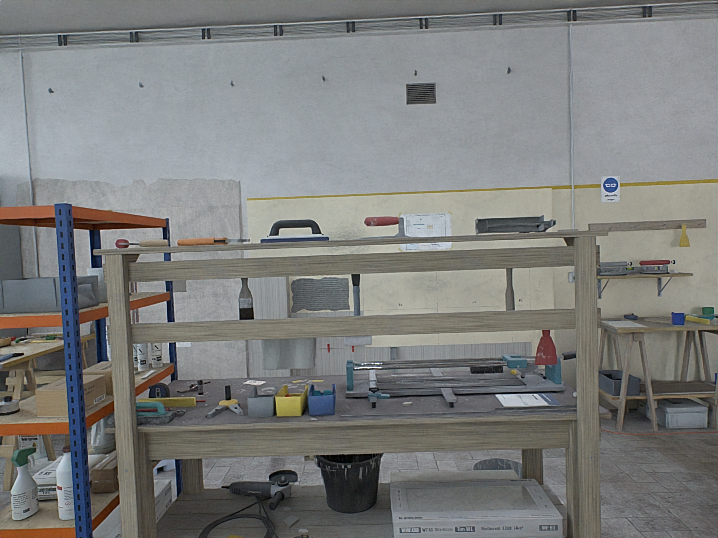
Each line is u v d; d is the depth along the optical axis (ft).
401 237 5.968
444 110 13.401
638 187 13.386
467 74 13.342
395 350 13.514
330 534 6.637
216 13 12.712
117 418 5.820
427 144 13.455
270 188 13.603
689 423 12.116
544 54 13.274
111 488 6.618
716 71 13.202
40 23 12.932
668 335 13.560
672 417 12.090
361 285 13.580
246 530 6.810
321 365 13.674
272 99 13.485
